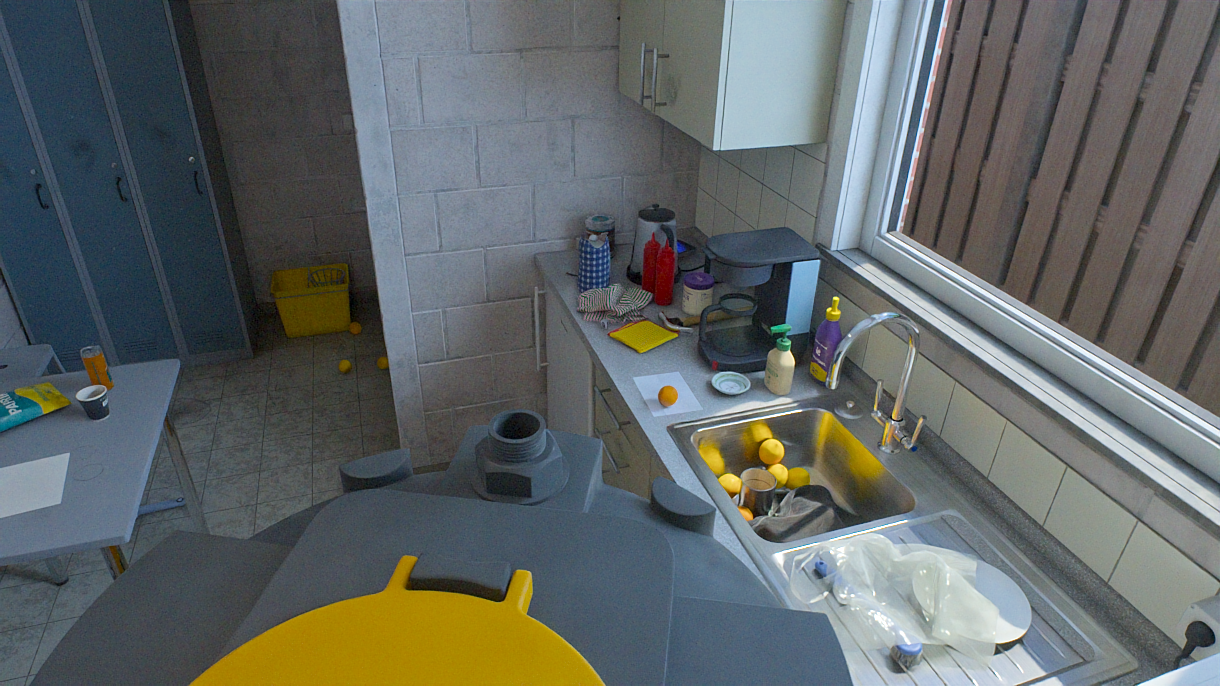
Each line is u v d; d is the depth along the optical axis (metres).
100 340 3.455
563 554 1.019
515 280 2.682
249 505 2.831
